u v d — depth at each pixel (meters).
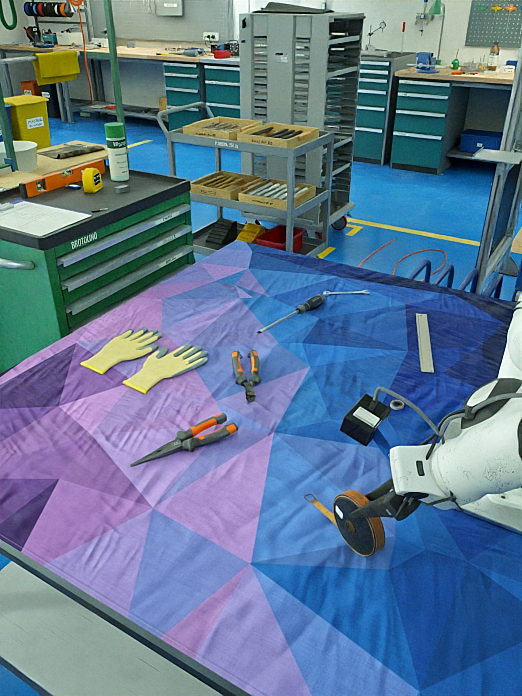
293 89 3.688
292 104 3.731
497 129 6.050
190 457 1.214
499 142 5.664
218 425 1.303
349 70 3.846
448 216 4.759
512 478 0.719
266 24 3.594
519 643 0.870
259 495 1.123
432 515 1.081
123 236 1.893
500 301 1.822
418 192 5.318
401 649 0.862
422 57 5.279
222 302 1.814
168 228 2.123
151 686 1.320
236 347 1.586
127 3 7.524
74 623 1.451
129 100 8.272
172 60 6.746
